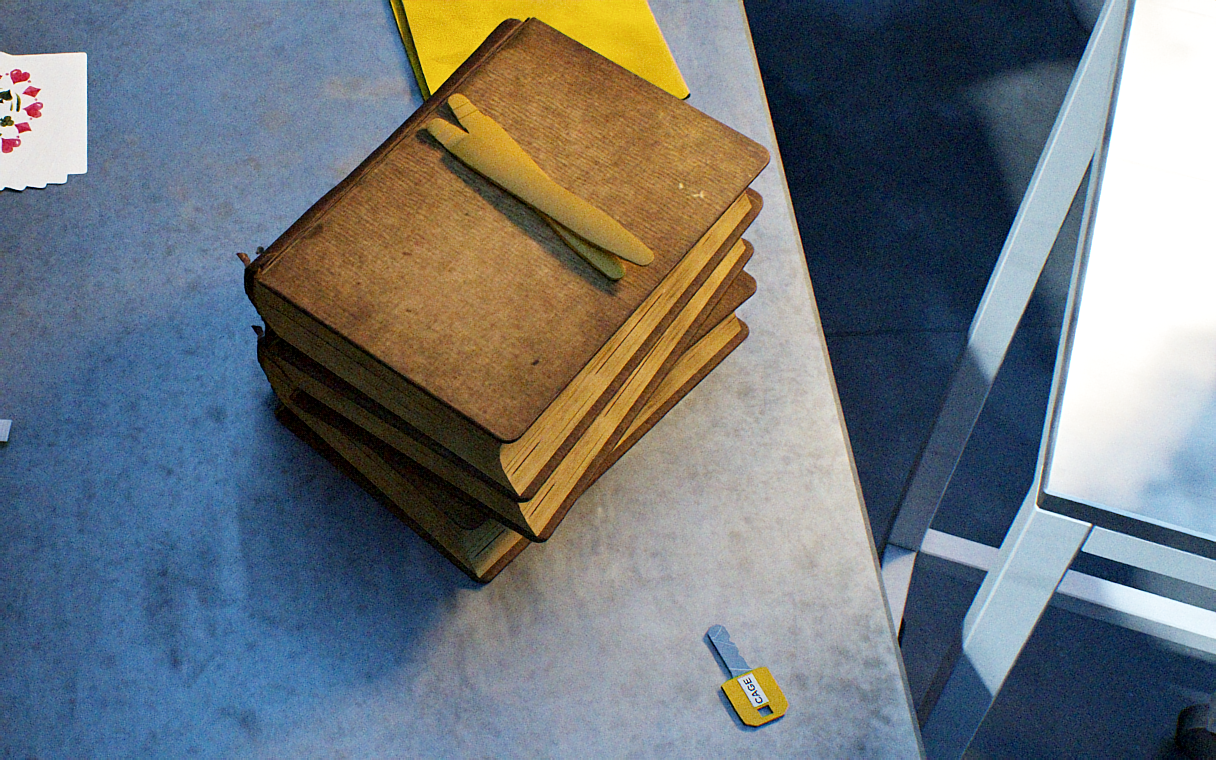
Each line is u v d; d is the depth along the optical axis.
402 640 0.975
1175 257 1.074
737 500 1.022
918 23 2.435
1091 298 1.058
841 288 2.206
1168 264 1.071
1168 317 1.051
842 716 0.954
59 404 1.052
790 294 1.096
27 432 1.042
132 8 1.216
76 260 1.106
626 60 1.183
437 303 0.919
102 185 1.137
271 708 0.955
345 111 1.170
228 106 1.171
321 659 0.969
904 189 2.287
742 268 1.044
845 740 0.947
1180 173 1.107
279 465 1.032
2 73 1.182
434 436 0.925
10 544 1.004
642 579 0.995
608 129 0.979
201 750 0.942
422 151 0.971
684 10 1.218
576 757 0.941
